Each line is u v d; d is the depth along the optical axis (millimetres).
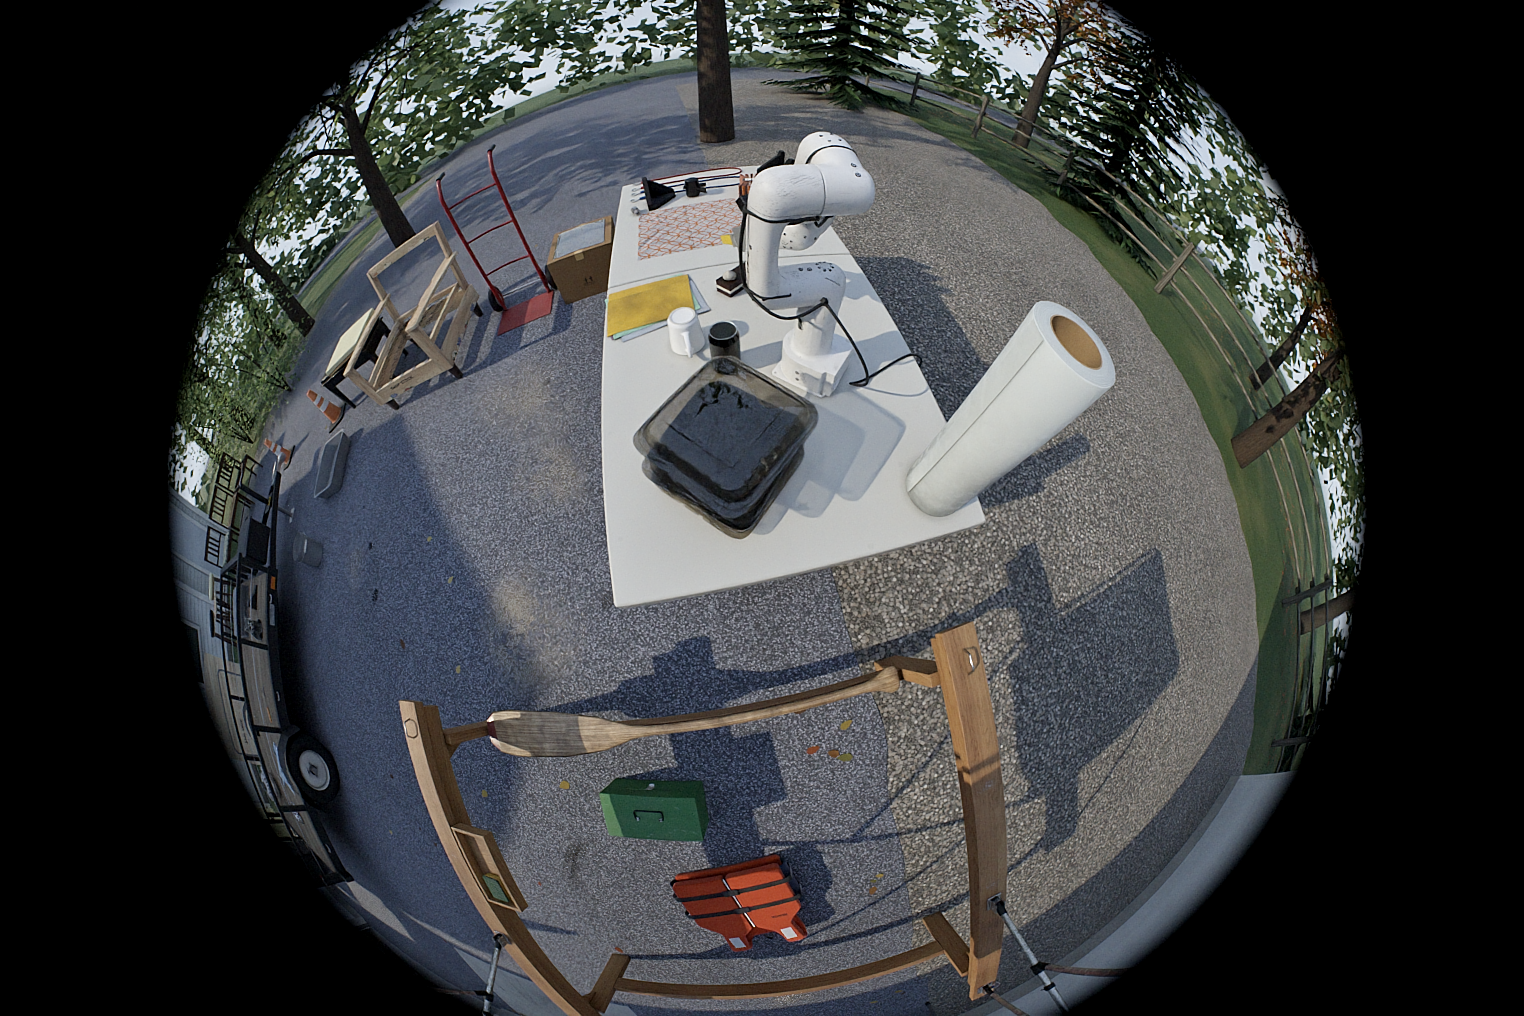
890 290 1984
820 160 366
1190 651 1151
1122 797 880
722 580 648
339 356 1237
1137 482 1569
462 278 1633
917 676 879
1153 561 1387
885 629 1315
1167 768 866
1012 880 807
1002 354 380
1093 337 304
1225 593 1256
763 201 373
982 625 1312
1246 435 1557
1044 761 1064
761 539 676
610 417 765
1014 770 1067
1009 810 990
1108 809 872
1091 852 764
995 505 1499
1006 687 1212
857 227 2266
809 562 662
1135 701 1105
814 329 654
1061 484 1546
